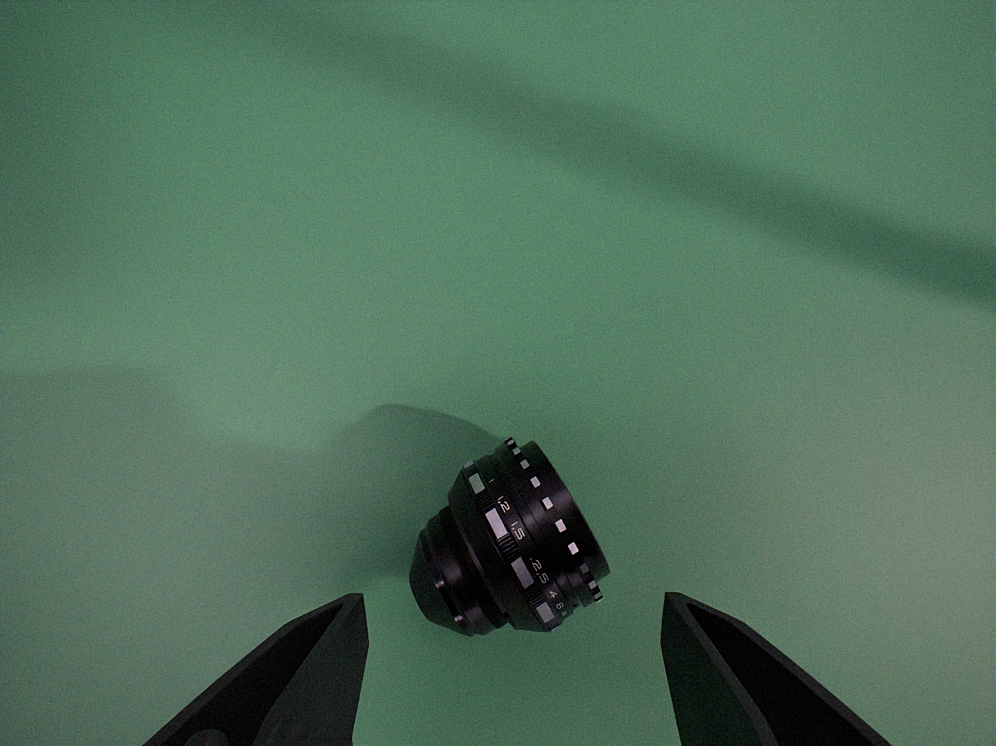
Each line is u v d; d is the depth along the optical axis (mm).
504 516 123
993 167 188
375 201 168
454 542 128
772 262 179
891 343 180
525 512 123
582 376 169
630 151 177
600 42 180
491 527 121
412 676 157
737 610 167
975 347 182
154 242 161
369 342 164
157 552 153
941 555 175
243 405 159
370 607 157
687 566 167
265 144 166
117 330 157
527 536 120
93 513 153
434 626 158
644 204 176
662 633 117
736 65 184
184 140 164
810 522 172
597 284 172
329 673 95
